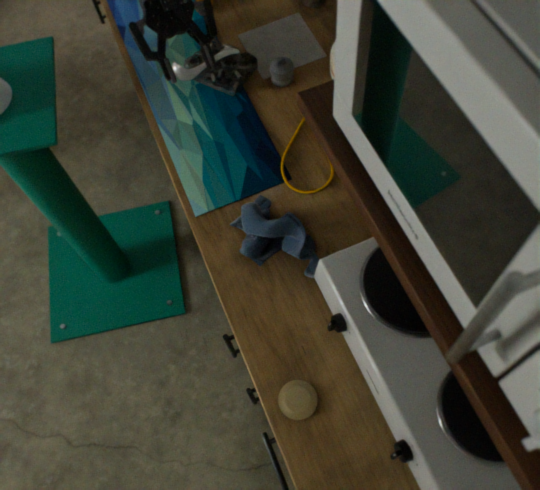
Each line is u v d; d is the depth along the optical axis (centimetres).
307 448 90.9
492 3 36.6
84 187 229.3
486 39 35.4
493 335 45.5
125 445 180.8
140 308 201.1
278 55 131.4
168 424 182.7
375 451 89.9
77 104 250.7
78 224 169.7
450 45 36.4
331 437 91.4
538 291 37.8
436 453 82.1
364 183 62.8
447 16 36.6
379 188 59.9
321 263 97.9
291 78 126.5
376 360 89.1
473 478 80.1
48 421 186.4
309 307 102.1
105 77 257.0
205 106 125.7
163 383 189.1
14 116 124.5
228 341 113.7
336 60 57.3
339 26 53.1
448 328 54.3
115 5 143.9
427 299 55.9
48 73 129.8
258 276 105.7
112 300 203.5
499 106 33.9
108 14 143.0
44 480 177.8
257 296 103.9
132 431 182.6
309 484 88.4
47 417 187.0
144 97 128.9
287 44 132.9
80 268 210.7
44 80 128.9
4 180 234.4
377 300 92.6
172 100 127.4
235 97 126.2
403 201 54.8
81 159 236.2
